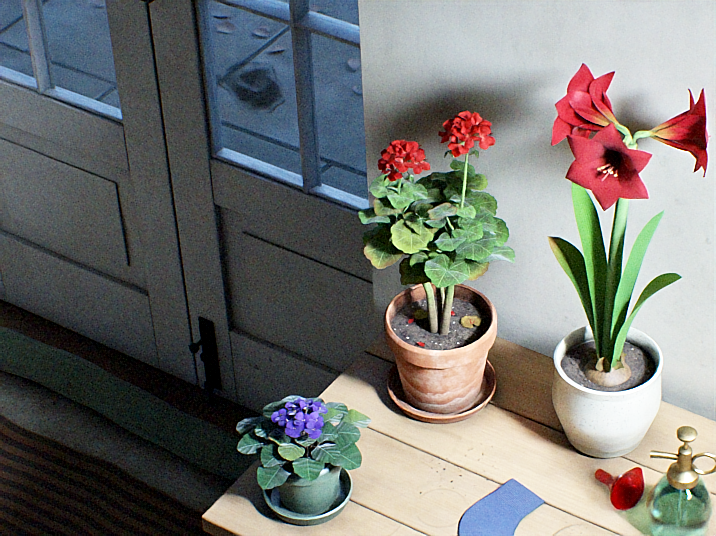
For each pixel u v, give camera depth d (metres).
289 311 3.467
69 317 3.864
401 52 2.501
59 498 3.534
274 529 2.410
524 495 2.443
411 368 2.503
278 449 2.347
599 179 2.180
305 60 3.079
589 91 2.254
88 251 3.716
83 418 3.707
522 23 2.359
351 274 3.316
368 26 2.506
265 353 3.567
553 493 2.450
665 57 2.268
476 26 2.403
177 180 3.411
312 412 2.353
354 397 2.595
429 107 2.531
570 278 2.369
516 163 2.504
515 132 2.472
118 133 3.427
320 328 3.445
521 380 2.615
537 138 2.457
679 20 2.225
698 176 2.346
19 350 3.752
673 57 2.261
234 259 3.475
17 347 3.756
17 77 3.527
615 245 2.312
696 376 2.548
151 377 3.788
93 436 3.668
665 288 2.487
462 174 2.413
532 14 2.342
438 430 2.542
